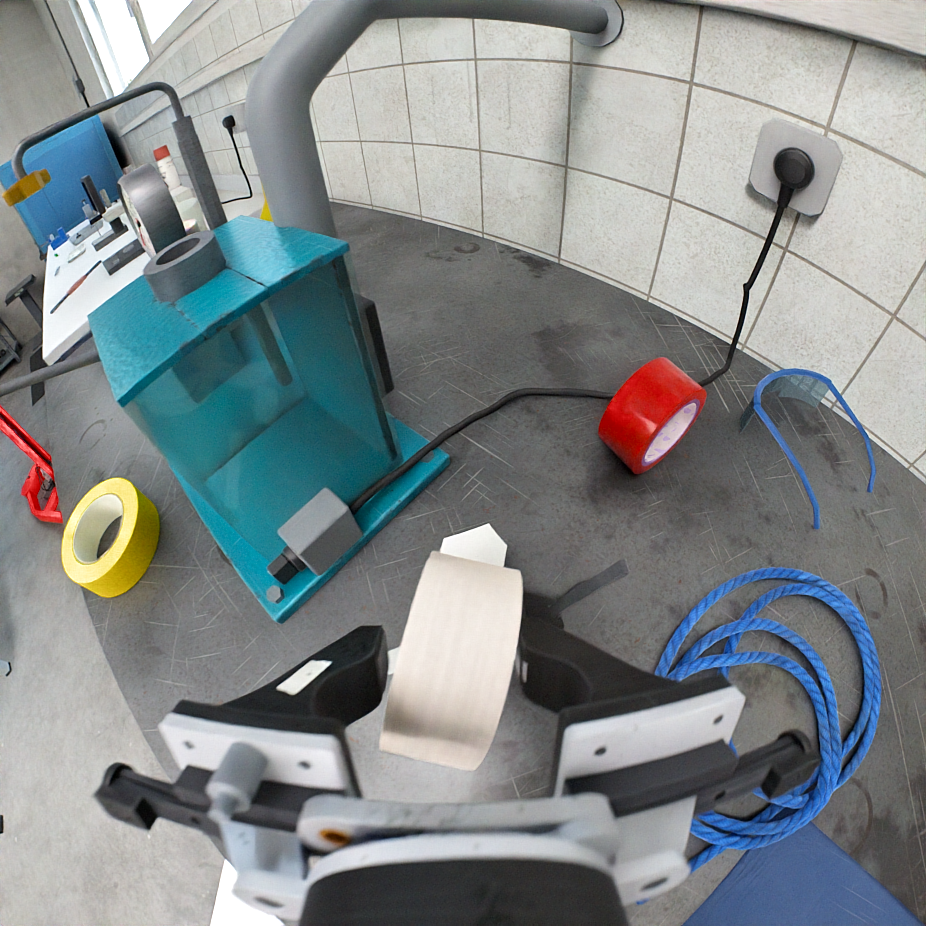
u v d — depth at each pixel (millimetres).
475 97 442
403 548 331
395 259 599
